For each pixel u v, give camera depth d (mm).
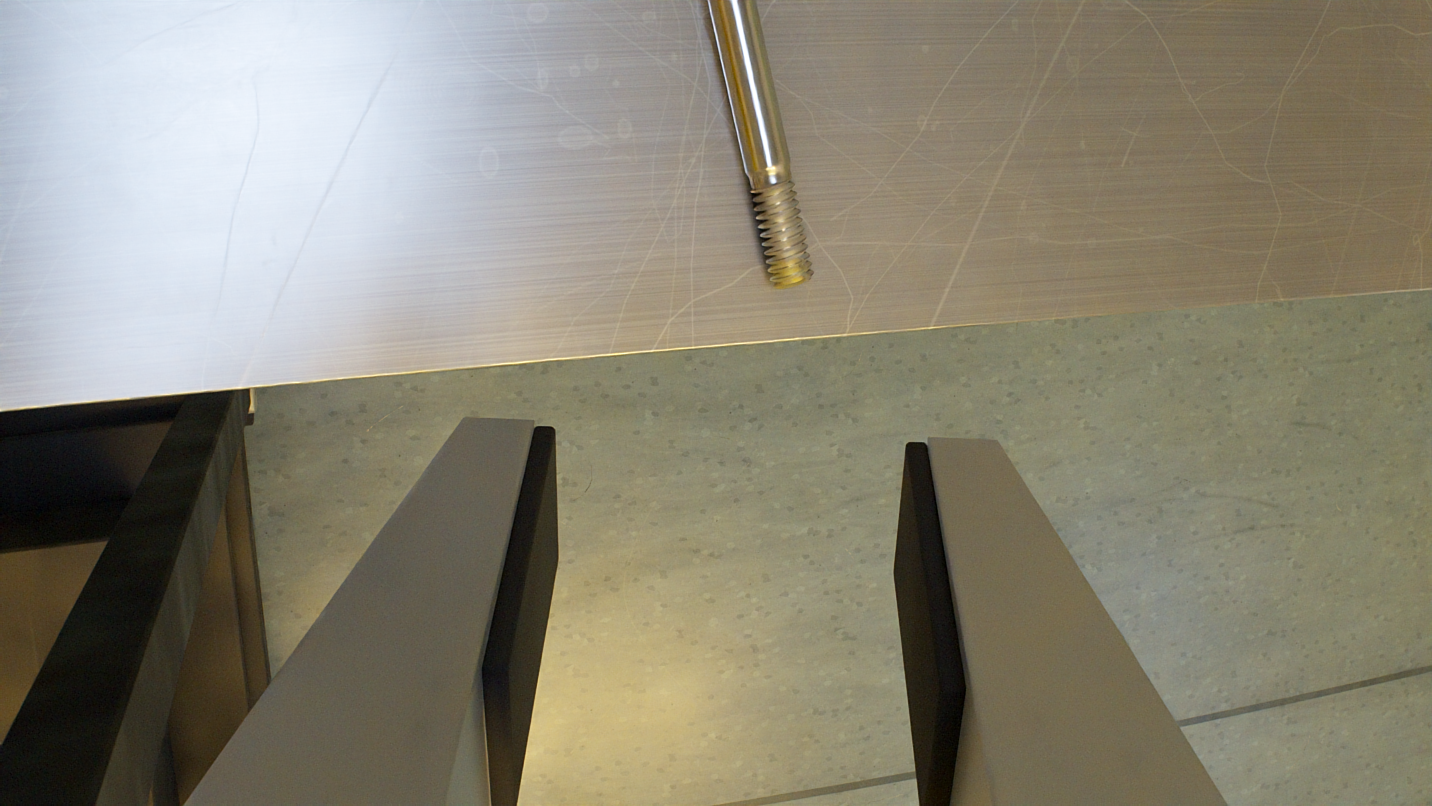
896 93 270
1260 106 290
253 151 241
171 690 452
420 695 106
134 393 240
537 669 130
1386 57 298
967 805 109
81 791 307
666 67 258
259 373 245
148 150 236
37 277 234
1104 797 99
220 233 241
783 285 261
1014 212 279
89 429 874
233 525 920
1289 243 296
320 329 247
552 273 257
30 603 781
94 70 232
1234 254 293
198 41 236
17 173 231
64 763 323
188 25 235
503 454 133
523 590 119
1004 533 126
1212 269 292
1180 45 284
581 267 258
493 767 115
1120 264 286
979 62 273
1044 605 118
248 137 240
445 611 114
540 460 134
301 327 246
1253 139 291
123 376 239
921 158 272
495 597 118
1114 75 281
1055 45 277
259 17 238
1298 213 296
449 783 98
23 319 234
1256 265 294
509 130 252
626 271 260
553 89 253
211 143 239
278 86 241
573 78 254
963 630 115
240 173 241
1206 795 100
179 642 486
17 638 781
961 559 123
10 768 321
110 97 233
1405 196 303
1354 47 295
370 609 114
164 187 238
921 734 120
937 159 273
